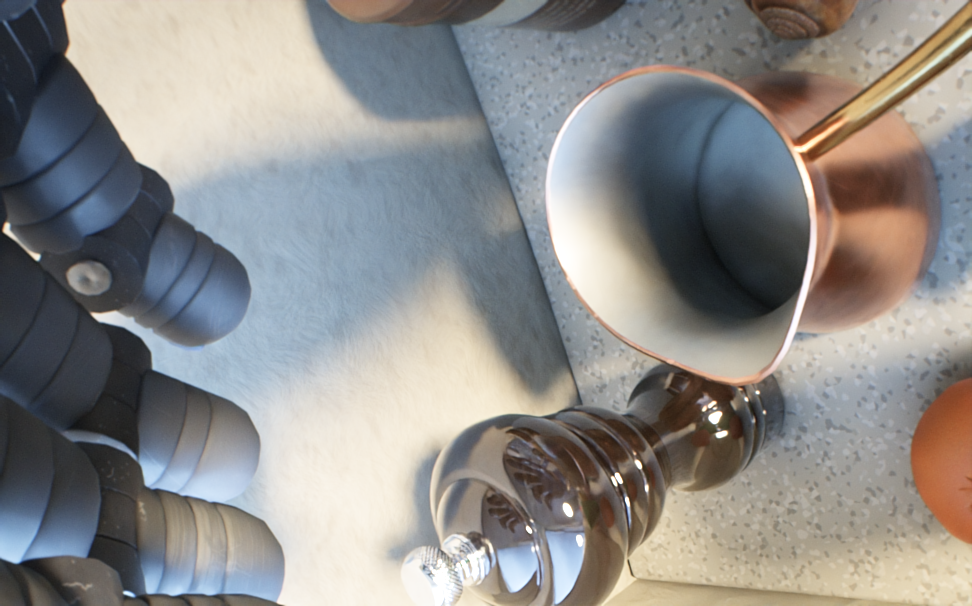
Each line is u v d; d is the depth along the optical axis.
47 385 0.078
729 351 0.158
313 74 0.206
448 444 0.183
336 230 0.225
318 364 0.229
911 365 0.198
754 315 0.206
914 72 0.092
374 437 0.247
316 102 0.209
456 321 0.264
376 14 0.156
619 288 0.174
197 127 0.183
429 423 0.262
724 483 0.233
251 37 0.187
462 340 0.267
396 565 0.258
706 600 0.305
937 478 0.178
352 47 0.213
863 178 0.137
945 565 0.223
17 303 0.067
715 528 0.291
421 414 0.259
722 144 0.197
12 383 0.072
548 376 0.298
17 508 0.059
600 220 0.170
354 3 0.158
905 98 0.098
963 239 0.163
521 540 0.169
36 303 0.070
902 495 0.223
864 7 0.144
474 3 0.159
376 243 0.237
